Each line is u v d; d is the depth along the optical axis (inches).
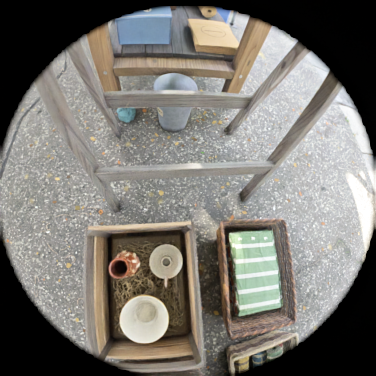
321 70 48.42
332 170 33.68
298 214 29.19
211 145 31.15
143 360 19.42
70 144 12.67
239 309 19.71
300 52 12.85
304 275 25.91
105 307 19.56
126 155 28.33
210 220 26.78
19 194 23.84
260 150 32.32
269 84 18.55
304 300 24.60
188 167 17.77
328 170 33.48
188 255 21.59
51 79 8.60
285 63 15.31
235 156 31.10
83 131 28.71
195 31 25.56
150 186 27.22
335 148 36.02
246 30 20.52
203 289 23.53
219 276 24.37
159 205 26.46
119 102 20.86
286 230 22.55
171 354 16.39
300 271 26.04
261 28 18.66
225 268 20.05
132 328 18.00
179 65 24.88
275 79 17.37
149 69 24.38
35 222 23.05
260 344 19.17
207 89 35.63
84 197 25.29
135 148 28.95
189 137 31.06
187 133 31.28
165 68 24.56
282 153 17.95
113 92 19.66
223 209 27.63
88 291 15.58
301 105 38.79
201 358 14.56
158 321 19.07
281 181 30.80
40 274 20.97
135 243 22.38
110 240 23.58
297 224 28.57
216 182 28.97
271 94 38.23
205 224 26.48
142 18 20.24
